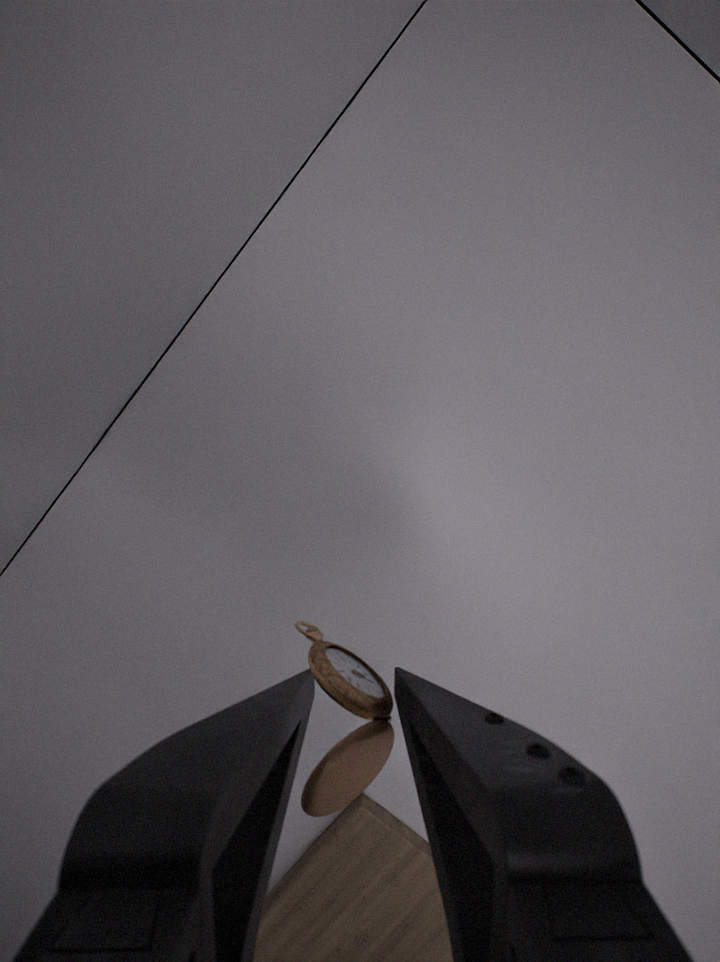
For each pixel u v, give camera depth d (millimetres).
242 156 228
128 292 226
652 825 335
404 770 332
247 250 287
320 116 261
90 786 336
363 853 323
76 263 187
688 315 290
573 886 53
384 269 288
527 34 270
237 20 172
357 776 110
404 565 312
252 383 298
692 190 280
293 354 295
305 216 284
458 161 280
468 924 73
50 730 330
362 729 106
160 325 270
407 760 331
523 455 302
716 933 346
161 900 51
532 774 63
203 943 54
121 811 56
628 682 321
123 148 169
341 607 316
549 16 269
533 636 318
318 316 292
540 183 281
